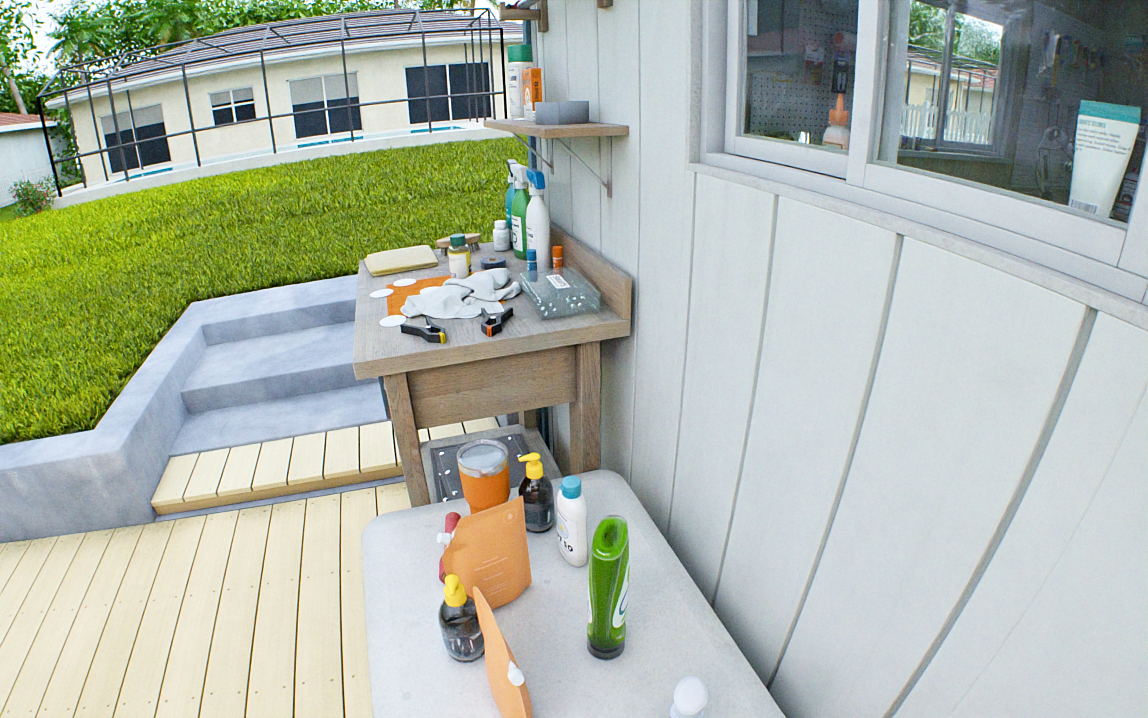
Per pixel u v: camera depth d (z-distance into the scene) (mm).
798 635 741
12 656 1213
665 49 831
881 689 571
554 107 1074
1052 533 359
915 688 516
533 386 1207
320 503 1956
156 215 6344
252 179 8747
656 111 907
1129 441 293
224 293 3187
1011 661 395
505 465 947
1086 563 328
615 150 1103
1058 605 352
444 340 1059
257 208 5793
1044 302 351
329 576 1636
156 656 1306
